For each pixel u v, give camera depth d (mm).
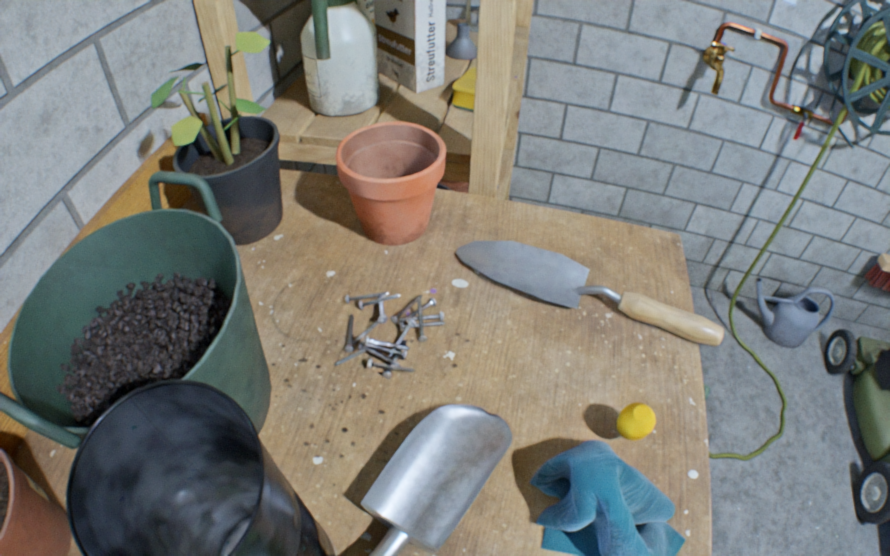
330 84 697
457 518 331
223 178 455
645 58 1111
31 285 385
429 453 384
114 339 367
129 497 213
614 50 1121
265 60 752
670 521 344
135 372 341
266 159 480
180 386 208
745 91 1081
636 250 553
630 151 1338
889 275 1257
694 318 451
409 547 338
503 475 378
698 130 1217
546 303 498
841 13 778
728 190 1329
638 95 1198
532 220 584
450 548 338
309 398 422
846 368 1293
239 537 331
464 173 703
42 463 354
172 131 427
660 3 988
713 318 1565
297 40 841
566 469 350
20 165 344
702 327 445
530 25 1132
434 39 748
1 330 351
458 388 432
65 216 419
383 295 503
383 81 840
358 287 510
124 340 348
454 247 550
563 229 574
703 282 1639
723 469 1196
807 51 930
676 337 469
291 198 609
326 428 403
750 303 1613
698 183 1346
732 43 998
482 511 358
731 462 1208
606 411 415
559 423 408
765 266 1497
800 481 1142
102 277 369
